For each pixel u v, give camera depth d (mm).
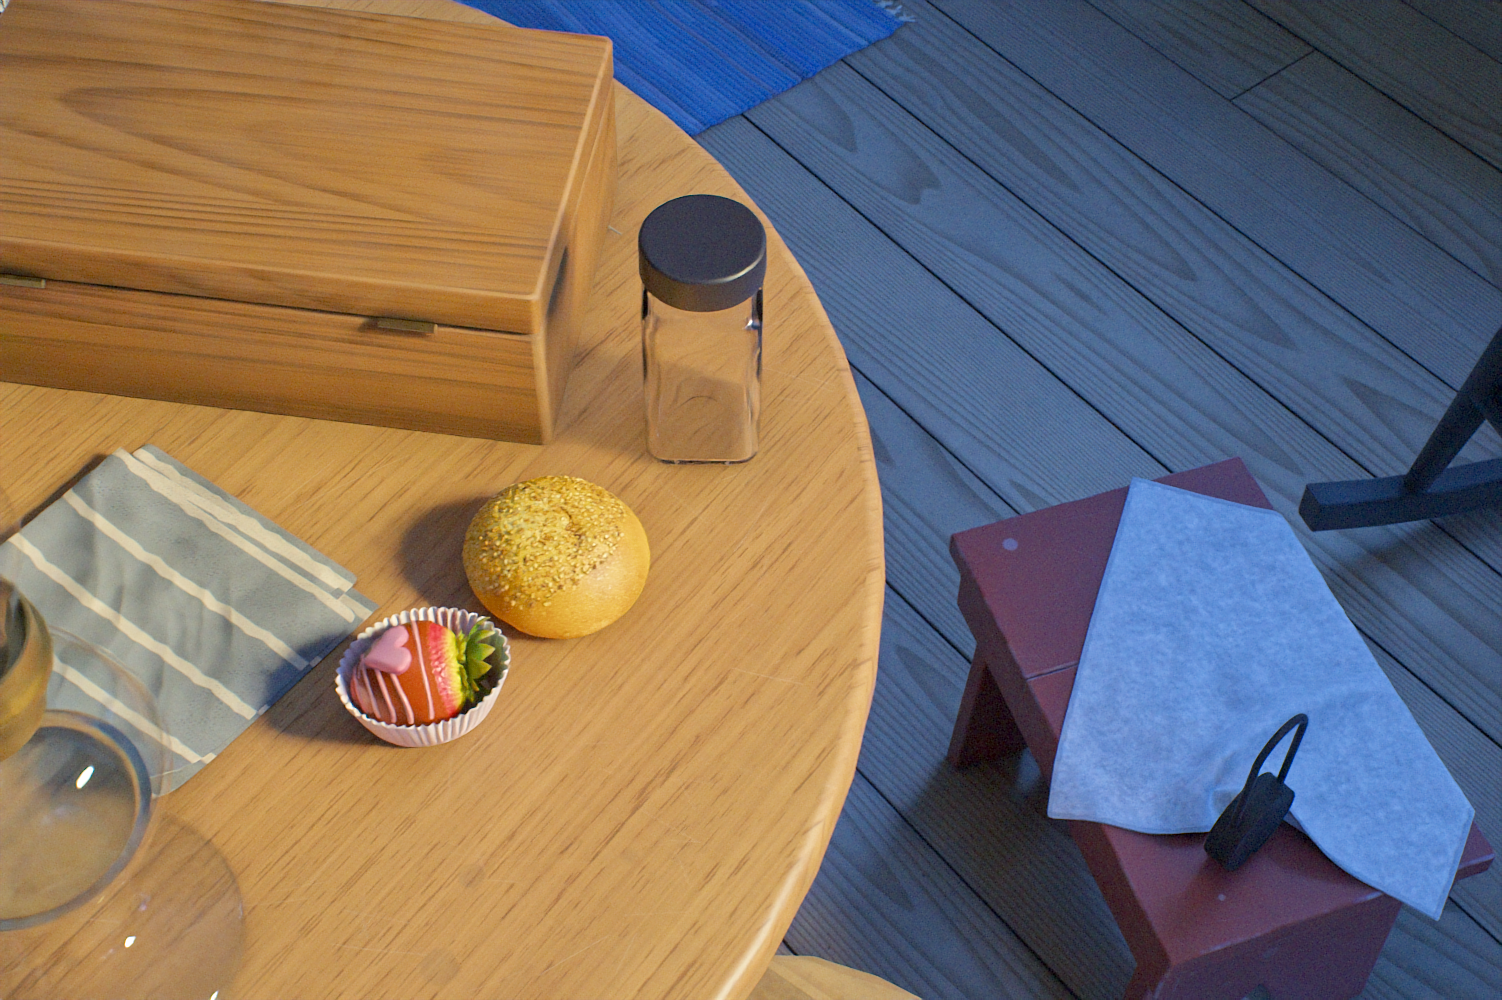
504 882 741
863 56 2214
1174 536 1466
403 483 860
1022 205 2068
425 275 812
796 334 920
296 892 737
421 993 713
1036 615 1421
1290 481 1841
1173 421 1884
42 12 914
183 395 881
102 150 856
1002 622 1417
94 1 919
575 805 762
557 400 877
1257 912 1278
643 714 789
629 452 874
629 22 2235
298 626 807
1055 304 1979
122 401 886
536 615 795
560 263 846
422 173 851
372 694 758
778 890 742
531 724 785
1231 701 1379
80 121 867
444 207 838
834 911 1557
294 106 876
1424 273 2016
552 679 798
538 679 798
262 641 802
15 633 591
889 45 2227
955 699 1685
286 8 919
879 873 1579
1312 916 1278
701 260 787
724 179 986
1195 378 1920
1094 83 2193
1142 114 2162
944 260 2014
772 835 756
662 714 789
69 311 849
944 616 1738
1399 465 1856
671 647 809
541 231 830
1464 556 1790
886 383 1908
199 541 833
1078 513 1480
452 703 760
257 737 779
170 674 791
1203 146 2131
